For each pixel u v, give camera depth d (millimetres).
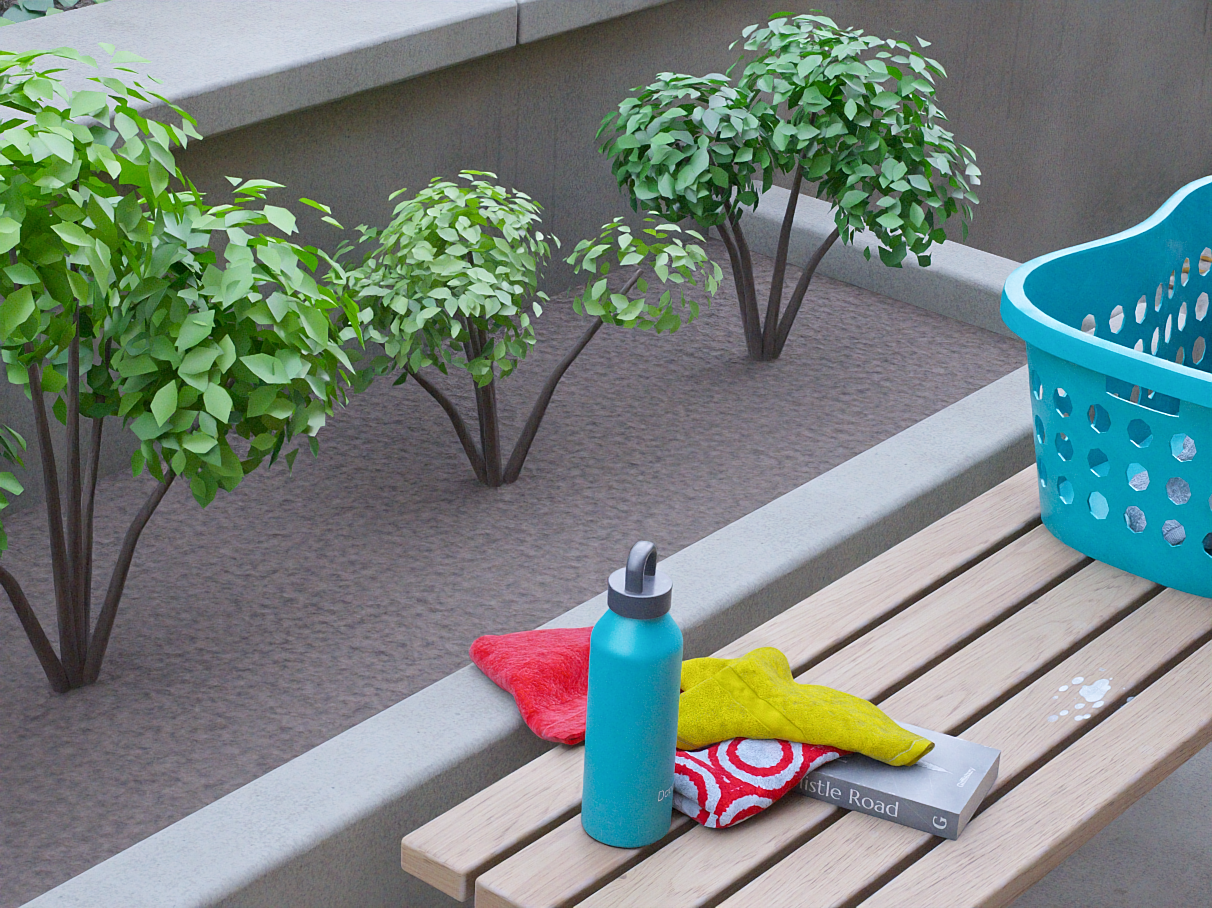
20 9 2883
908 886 2041
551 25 3048
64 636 2328
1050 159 4180
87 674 2368
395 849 2157
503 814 2104
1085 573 2529
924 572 2515
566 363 2749
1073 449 2512
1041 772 2200
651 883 2028
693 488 2790
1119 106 4311
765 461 2859
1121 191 4418
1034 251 4239
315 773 2145
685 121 2954
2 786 2213
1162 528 2507
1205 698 2325
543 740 2279
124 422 2265
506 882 2019
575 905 2020
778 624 2409
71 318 2113
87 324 2414
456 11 2932
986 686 2325
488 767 2225
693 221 3449
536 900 2000
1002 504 2657
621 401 2983
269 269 2370
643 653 1991
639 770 2035
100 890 1985
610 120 2972
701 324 3200
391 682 2397
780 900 2015
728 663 2259
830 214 3402
